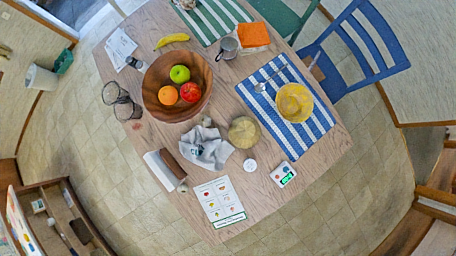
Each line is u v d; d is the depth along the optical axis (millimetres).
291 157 631
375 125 1381
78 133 1397
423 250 1046
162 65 595
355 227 1343
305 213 1357
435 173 1343
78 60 1430
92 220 1360
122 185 1376
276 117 637
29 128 1409
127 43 645
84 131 1397
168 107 628
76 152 1390
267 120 636
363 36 613
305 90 583
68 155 1389
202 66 590
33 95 1279
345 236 1340
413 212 1329
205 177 633
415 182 1344
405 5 573
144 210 1366
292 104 631
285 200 627
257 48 636
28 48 794
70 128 1400
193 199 630
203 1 658
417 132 1372
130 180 1377
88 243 1163
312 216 1355
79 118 1403
